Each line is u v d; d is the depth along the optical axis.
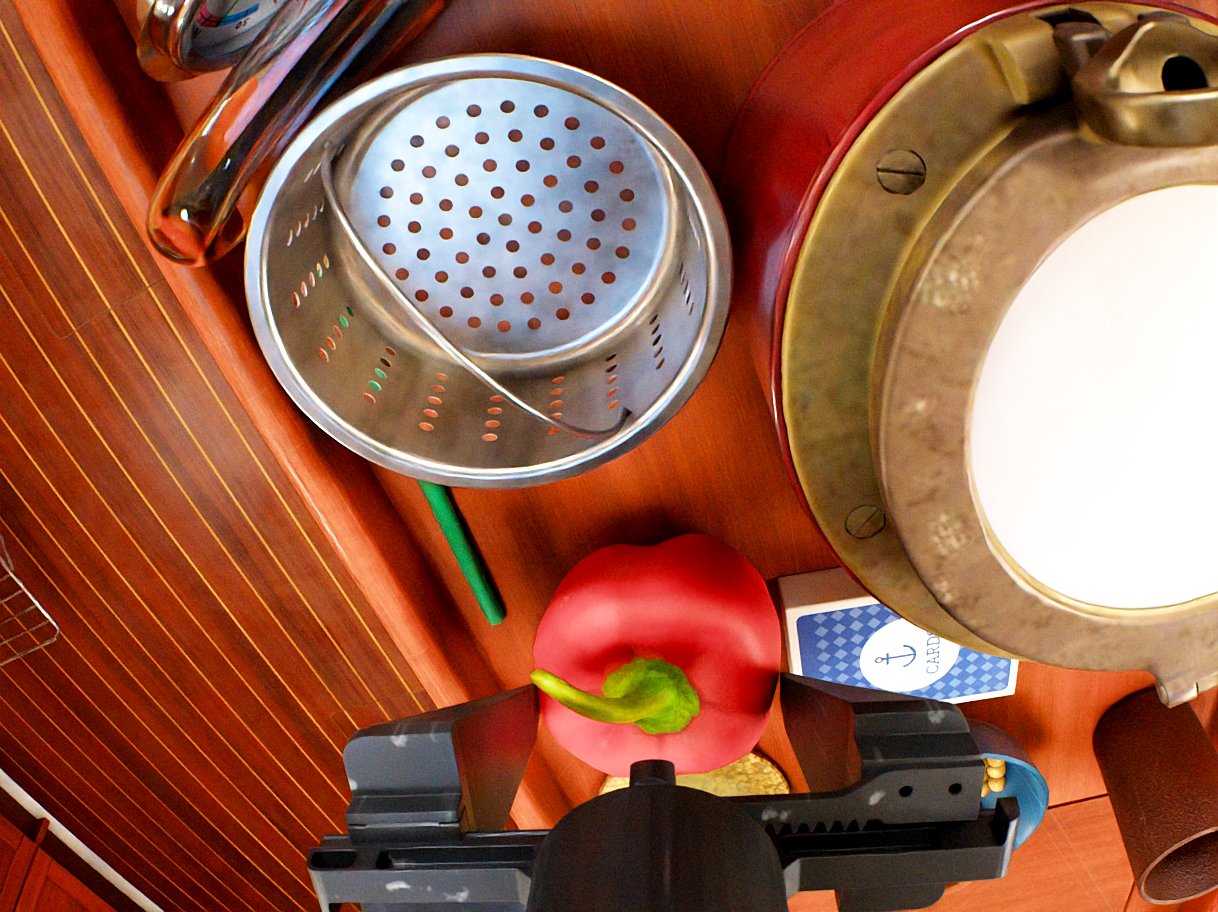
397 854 0.219
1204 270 0.119
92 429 1.031
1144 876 0.326
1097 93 0.075
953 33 0.107
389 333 0.241
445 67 0.141
